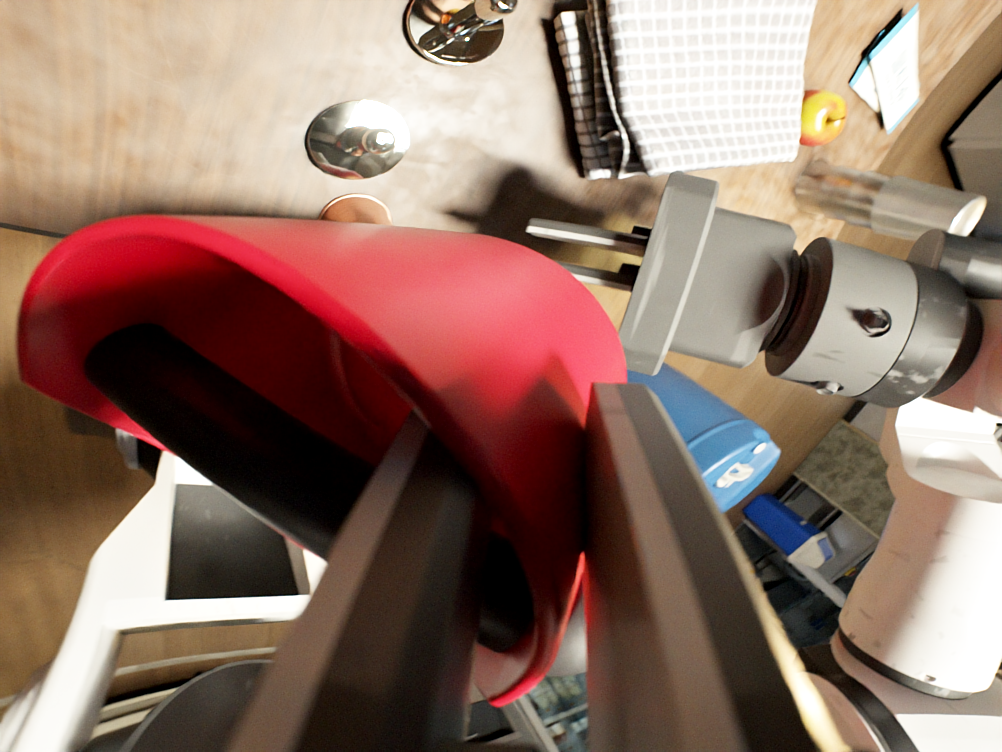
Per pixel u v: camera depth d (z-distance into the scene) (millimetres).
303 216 260
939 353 156
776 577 5096
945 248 168
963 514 174
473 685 2275
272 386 149
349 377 175
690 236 194
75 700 150
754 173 382
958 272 167
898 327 160
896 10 322
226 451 77
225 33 177
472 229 314
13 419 816
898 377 169
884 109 380
